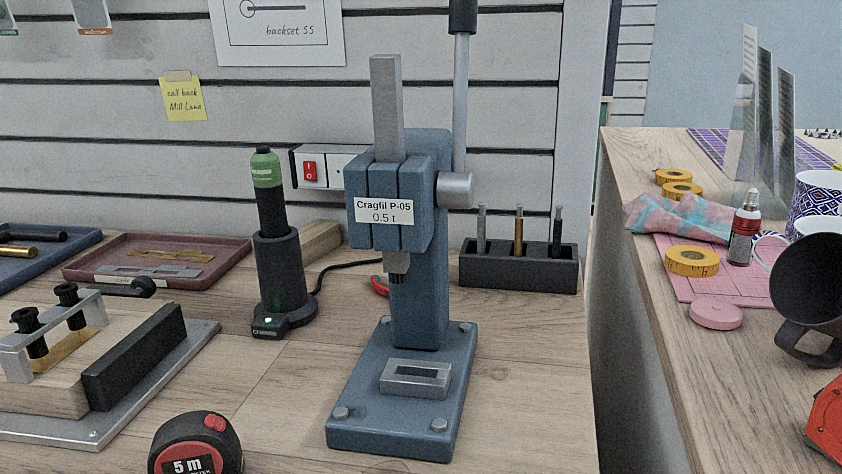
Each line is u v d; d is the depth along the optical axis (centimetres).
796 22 308.5
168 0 88.6
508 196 90.1
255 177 68.0
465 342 64.6
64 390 56.0
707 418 48.1
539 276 79.6
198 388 63.3
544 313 75.5
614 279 103.7
